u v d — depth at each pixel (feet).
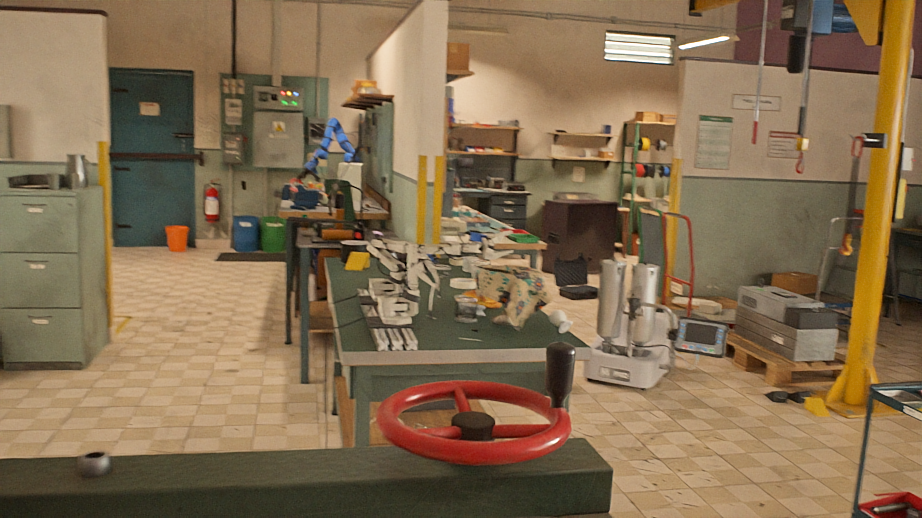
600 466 1.780
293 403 13.269
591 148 32.449
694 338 14.026
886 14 13.098
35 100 15.340
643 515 9.705
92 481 1.593
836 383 14.058
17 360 14.236
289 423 12.349
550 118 31.886
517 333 8.166
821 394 14.581
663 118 31.821
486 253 8.030
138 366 14.914
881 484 10.769
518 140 31.772
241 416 12.557
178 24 28.466
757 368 16.206
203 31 28.683
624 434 12.425
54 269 14.108
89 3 27.729
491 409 13.368
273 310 20.057
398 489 1.676
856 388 13.972
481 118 31.318
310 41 29.511
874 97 21.120
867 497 10.348
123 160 28.877
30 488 1.545
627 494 10.283
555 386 1.787
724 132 20.369
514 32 31.004
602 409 13.564
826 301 19.271
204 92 29.052
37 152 15.509
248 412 12.750
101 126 15.677
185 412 12.615
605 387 14.793
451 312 9.023
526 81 31.432
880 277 13.626
